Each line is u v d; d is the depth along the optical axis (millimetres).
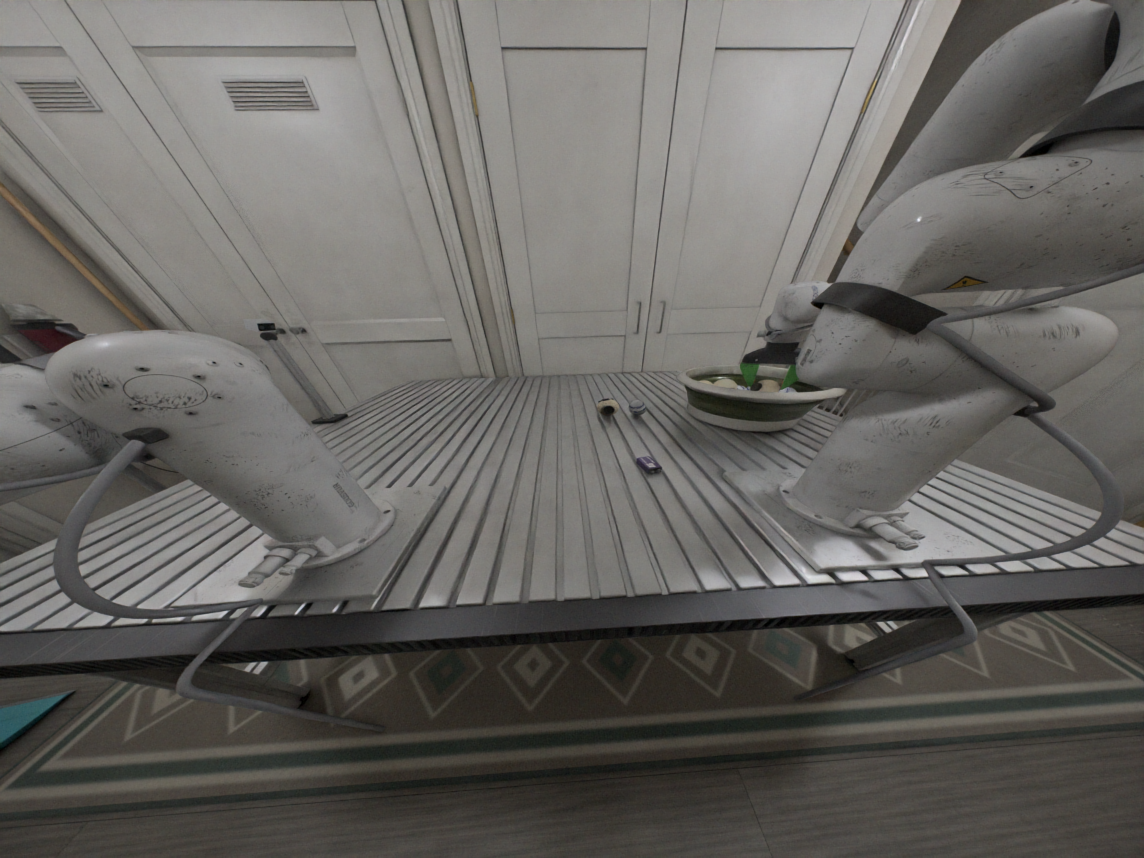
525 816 484
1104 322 184
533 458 534
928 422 241
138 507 424
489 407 855
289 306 1091
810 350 263
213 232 936
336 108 786
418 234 968
